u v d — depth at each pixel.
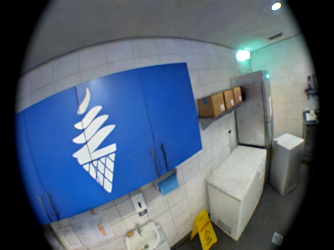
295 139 1.091
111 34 0.834
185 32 1.211
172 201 1.254
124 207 0.977
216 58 1.691
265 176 1.422
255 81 1.371
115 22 0.719
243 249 0.863
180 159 0.903
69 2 0.348
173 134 0.871
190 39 1.415
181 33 1.217
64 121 0.505
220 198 1.220
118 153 0.674
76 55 0.766
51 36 0.448
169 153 0.854
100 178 0.609
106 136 0.640
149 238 0.975
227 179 1.248
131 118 0.720
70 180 0.506
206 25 1.118
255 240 0.870
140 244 0.915
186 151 0.932
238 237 1.009
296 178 1.028
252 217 1.200
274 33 1.271
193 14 0.897
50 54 0.575
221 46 1.800
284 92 1.821
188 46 1.392
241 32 1.331
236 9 0.819
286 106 1.834
